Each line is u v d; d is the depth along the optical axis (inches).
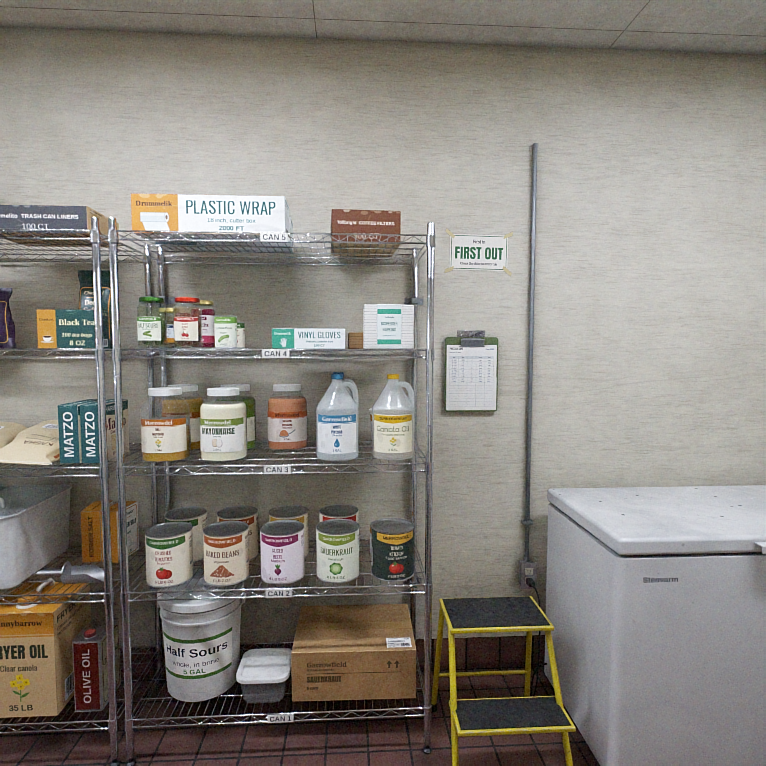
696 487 84.31
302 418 75.53
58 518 77.19
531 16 74.88
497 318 84.87
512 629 67.56
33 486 80.59
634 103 83.78
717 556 62.36
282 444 74.73
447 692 82.84
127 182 79.97
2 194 79.01
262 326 82.70
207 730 74.53
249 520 76.09
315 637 74.27
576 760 69.14
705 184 85.39
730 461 88.99
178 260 81.23
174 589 74.19
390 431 68.21
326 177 81.70
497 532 87.39
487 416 85.90
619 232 85.09
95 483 82.84
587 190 84.30
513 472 86.83
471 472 86.40
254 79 80.04
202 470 83.72
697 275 86.37
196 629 69.83
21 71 77.97
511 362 85.52
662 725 63.42
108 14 74.51
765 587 62.97
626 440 87.62
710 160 85.16
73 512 82.95
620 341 86.37
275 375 83.36
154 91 79.29
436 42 81.23
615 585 62.49
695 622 62.74
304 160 81.32
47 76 78.24
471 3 72.08
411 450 69.75
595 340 86.10
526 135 83.10
